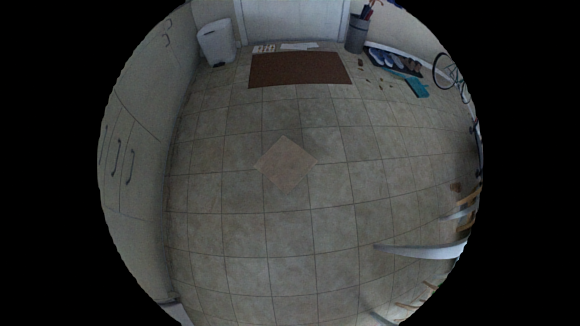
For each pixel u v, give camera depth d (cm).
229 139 96.8
